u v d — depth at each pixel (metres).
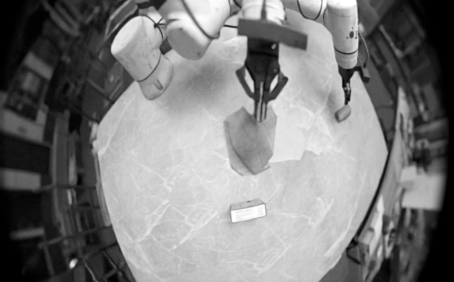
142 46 0.324
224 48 0.552
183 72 0.543
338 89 0.469
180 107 0.508
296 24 0.576
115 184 0.467
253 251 0.377
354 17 0.122
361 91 0.452
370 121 0.407
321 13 0.229
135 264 0.379
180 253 0.393
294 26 0.571
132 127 0.515
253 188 0.426
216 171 0.448
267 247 0.375
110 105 1.489
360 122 0.418
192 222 0.418
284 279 0.329
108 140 0.520
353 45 0.173
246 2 0.183
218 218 0.415
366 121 0.412
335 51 0.250
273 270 0.348
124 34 0.275
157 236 0.411
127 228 0.420
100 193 0.717
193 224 0.416
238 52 0.541
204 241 0.400
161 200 0.441
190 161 0.462
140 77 0.409
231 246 0.389
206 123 0.485
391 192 0.284
